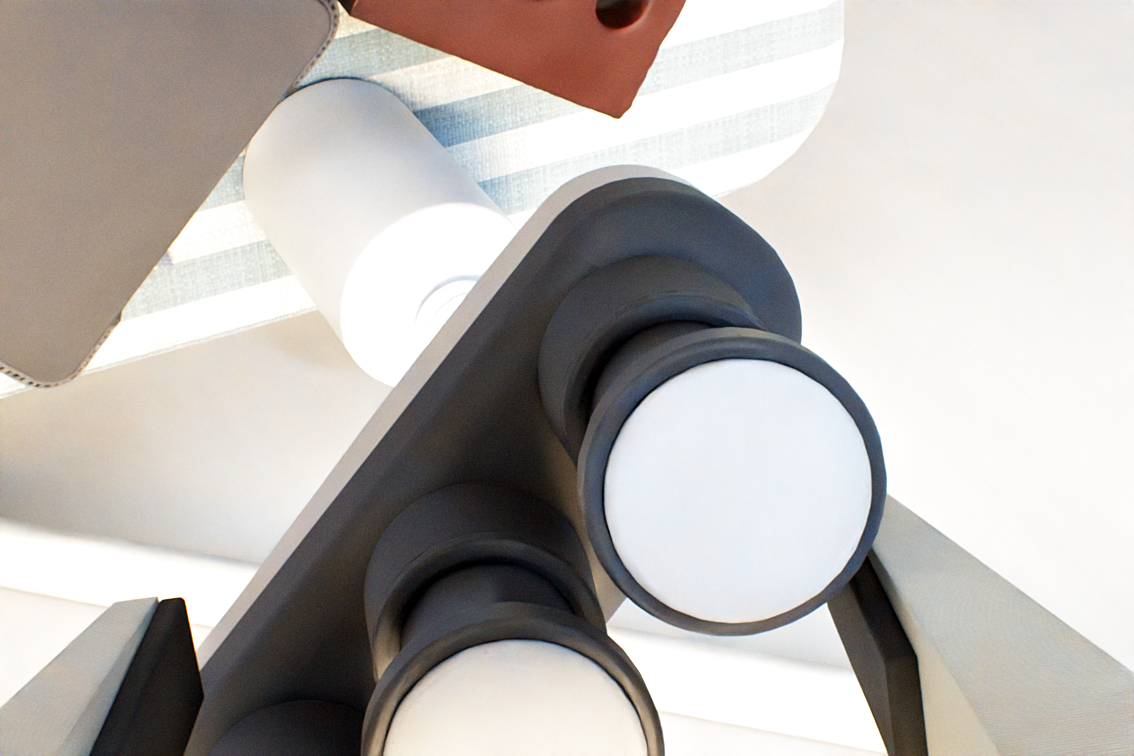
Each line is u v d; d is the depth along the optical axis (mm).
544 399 169
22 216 467
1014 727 112
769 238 642
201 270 546
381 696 137
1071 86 711
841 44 598
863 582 147
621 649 140
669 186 180
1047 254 626
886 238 638
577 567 161
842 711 463
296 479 557
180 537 539
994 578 138
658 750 139
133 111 467
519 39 494
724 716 472
